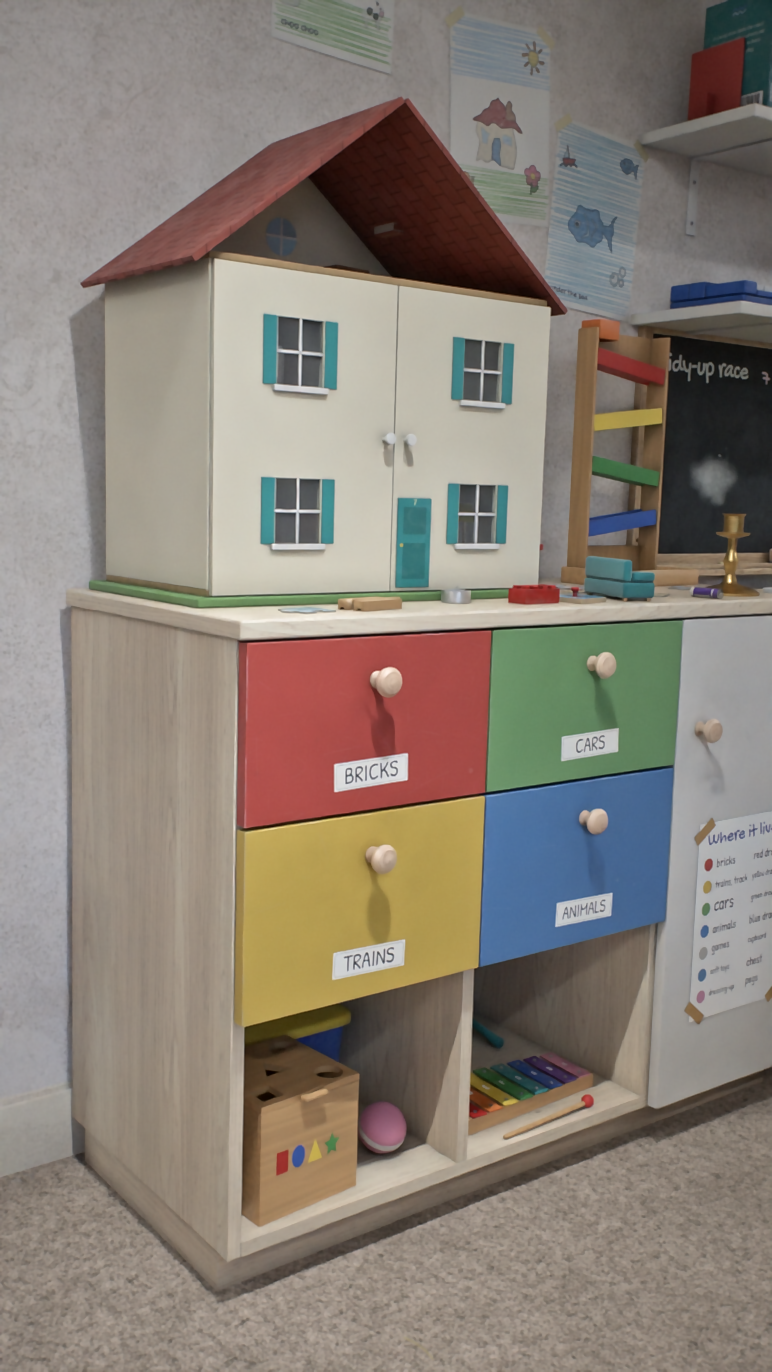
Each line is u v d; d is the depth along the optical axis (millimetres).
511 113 2130
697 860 1917
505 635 1636
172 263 1505
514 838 1691
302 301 1561
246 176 1711
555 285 2232
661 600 1848
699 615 1847
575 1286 1608
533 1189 1825
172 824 1574
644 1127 2014
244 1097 1576
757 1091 2149
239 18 1828
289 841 1481
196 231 1570
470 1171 1806
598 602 1778
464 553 1760
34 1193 1782
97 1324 1512
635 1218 1761
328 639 1478
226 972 1491
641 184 2323
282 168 1621
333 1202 1629
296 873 1493
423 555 1715
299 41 1886
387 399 1652
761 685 1953
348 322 1603
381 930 1578
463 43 2056
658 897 1876
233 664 1437
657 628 1802
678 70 2341
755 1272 1650
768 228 2539
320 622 1465
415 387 1676
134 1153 1713
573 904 1772
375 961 1578
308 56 1900
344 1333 1506
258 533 1565
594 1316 1551
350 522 1643
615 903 1823
